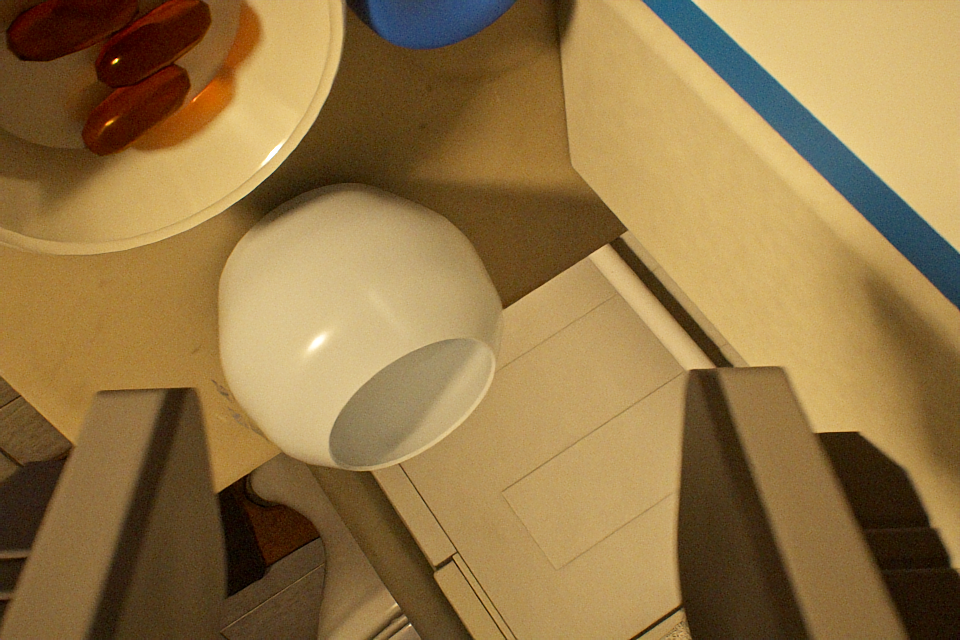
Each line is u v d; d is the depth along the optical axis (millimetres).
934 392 244
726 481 87
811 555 79
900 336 244
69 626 75
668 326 985
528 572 953
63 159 254
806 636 73
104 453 90
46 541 82
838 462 94
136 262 294
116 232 258
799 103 256
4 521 90
